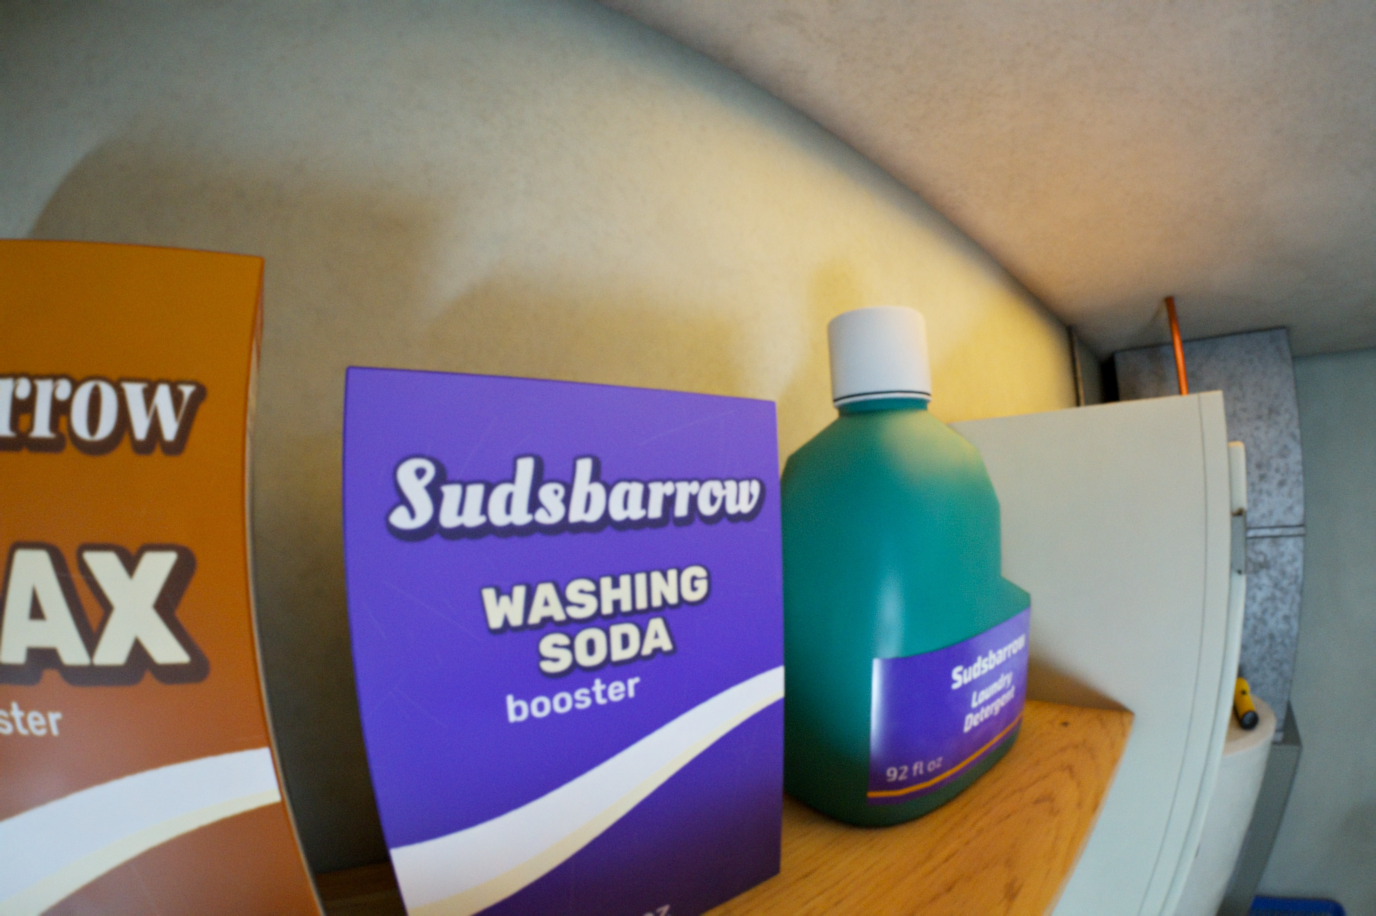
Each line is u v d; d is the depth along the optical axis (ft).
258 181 0.649
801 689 0.929
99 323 0.265
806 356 1.465
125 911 0.198
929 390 0.999
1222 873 2.031
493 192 0.922
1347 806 2.627
